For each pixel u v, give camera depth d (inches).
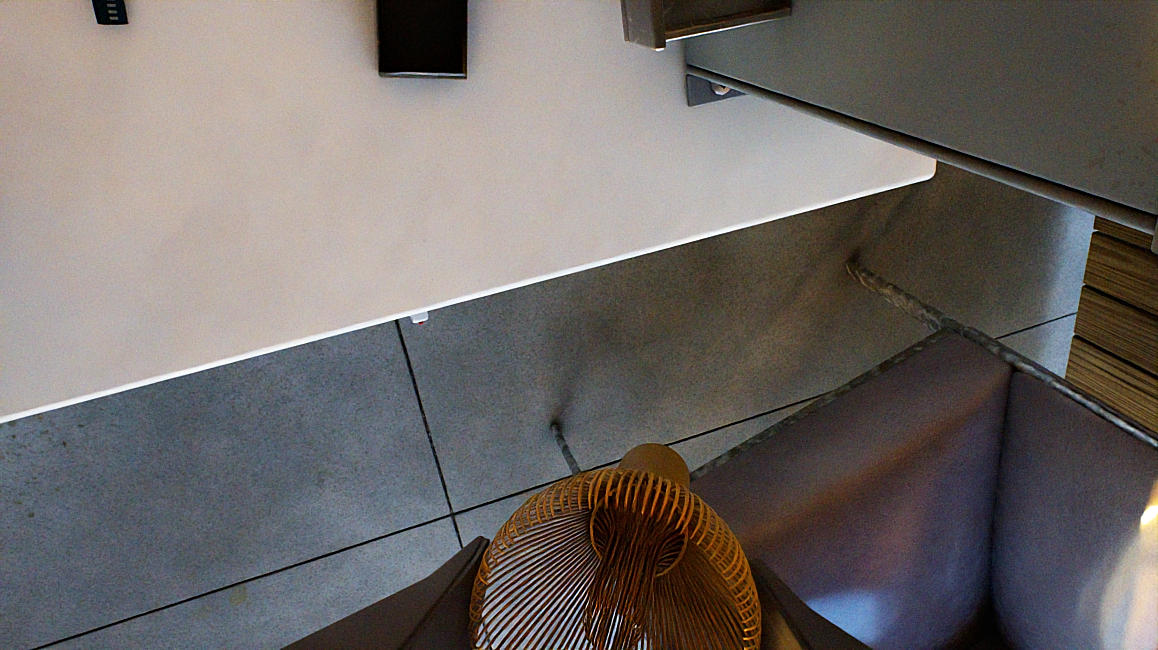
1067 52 6.05
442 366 52.21
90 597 51.16
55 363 11.78
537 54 12.11
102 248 11.32
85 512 48.61
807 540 43.38
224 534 52.34
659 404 59.44
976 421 44.64
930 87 7.58
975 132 7.18
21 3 9.83
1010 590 47.41
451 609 5.54
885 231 59.32
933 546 45.37
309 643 4.57
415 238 12.73
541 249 13.53
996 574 48.66
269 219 11.88
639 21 8.83
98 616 51.93
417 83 11.73
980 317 66.51
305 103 11.36
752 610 6.36
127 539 50.27
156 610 53.24
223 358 12.57
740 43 10.92
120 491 48.75
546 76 12.30
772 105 13.77
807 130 14.21
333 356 49.46
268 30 10.82
